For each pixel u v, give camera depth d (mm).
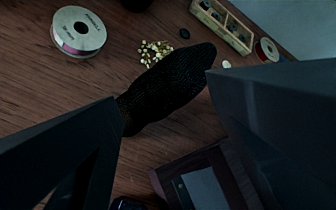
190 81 185
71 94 269
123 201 246
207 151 201
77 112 53
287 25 572
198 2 465
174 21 412
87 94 279
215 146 193
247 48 473
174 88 175
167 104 204
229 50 472
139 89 223
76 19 285
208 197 255
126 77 317
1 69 240
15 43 256
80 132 51
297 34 585
